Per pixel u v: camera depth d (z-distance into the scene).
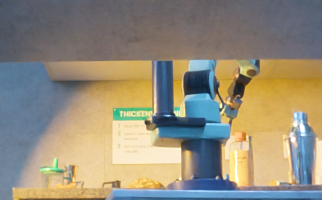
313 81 2.918
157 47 0.779
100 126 2.856
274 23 0.720
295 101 2.895
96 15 0.694
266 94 2.901
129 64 2.724
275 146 2.847
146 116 2.863
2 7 0.671
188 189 1.787
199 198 1.665
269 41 0.767
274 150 2.843
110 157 2.825
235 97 2.320
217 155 1.851
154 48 0.782
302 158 2.267
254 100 2.893
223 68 2.785
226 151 2.828
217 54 0.803
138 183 2.253
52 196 2.161
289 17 0.706
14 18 0.696
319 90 2.909
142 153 2.825
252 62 2.268
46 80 2.900
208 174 1.825
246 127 2.865
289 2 0.671
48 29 0.725
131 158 2.820
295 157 2.275
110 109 2.874
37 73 2.907
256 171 2.821
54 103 2.877
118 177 2.806
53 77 2.854
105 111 2.872
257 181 2.811
